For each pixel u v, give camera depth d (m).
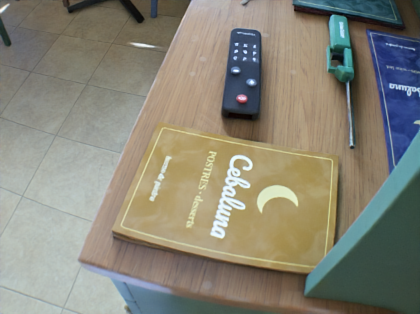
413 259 0.198
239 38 0.548
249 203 0.350
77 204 1.266
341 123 0.446
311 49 0.562
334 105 0.470
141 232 0.319
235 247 0.311
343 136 0.429
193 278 0.291
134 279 0.290
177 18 2.251
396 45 0.573
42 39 2.045
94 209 1.258
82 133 1.542
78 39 2.057
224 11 0.635
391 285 0.231
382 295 0.246
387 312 0.263
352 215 0.342
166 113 0.453
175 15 2.276
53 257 1.081
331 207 0.343
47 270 1.040
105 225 0.329
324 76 0.515
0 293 0.970
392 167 0.384
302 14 0.639
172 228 0.325
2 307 0.943
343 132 0.434
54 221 1.195
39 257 1.073
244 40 0.545
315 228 0.325
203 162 0.389
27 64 1.870
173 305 0.379
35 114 1.602
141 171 0.376
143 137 0.422
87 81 1.797
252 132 0.434
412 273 0.211
